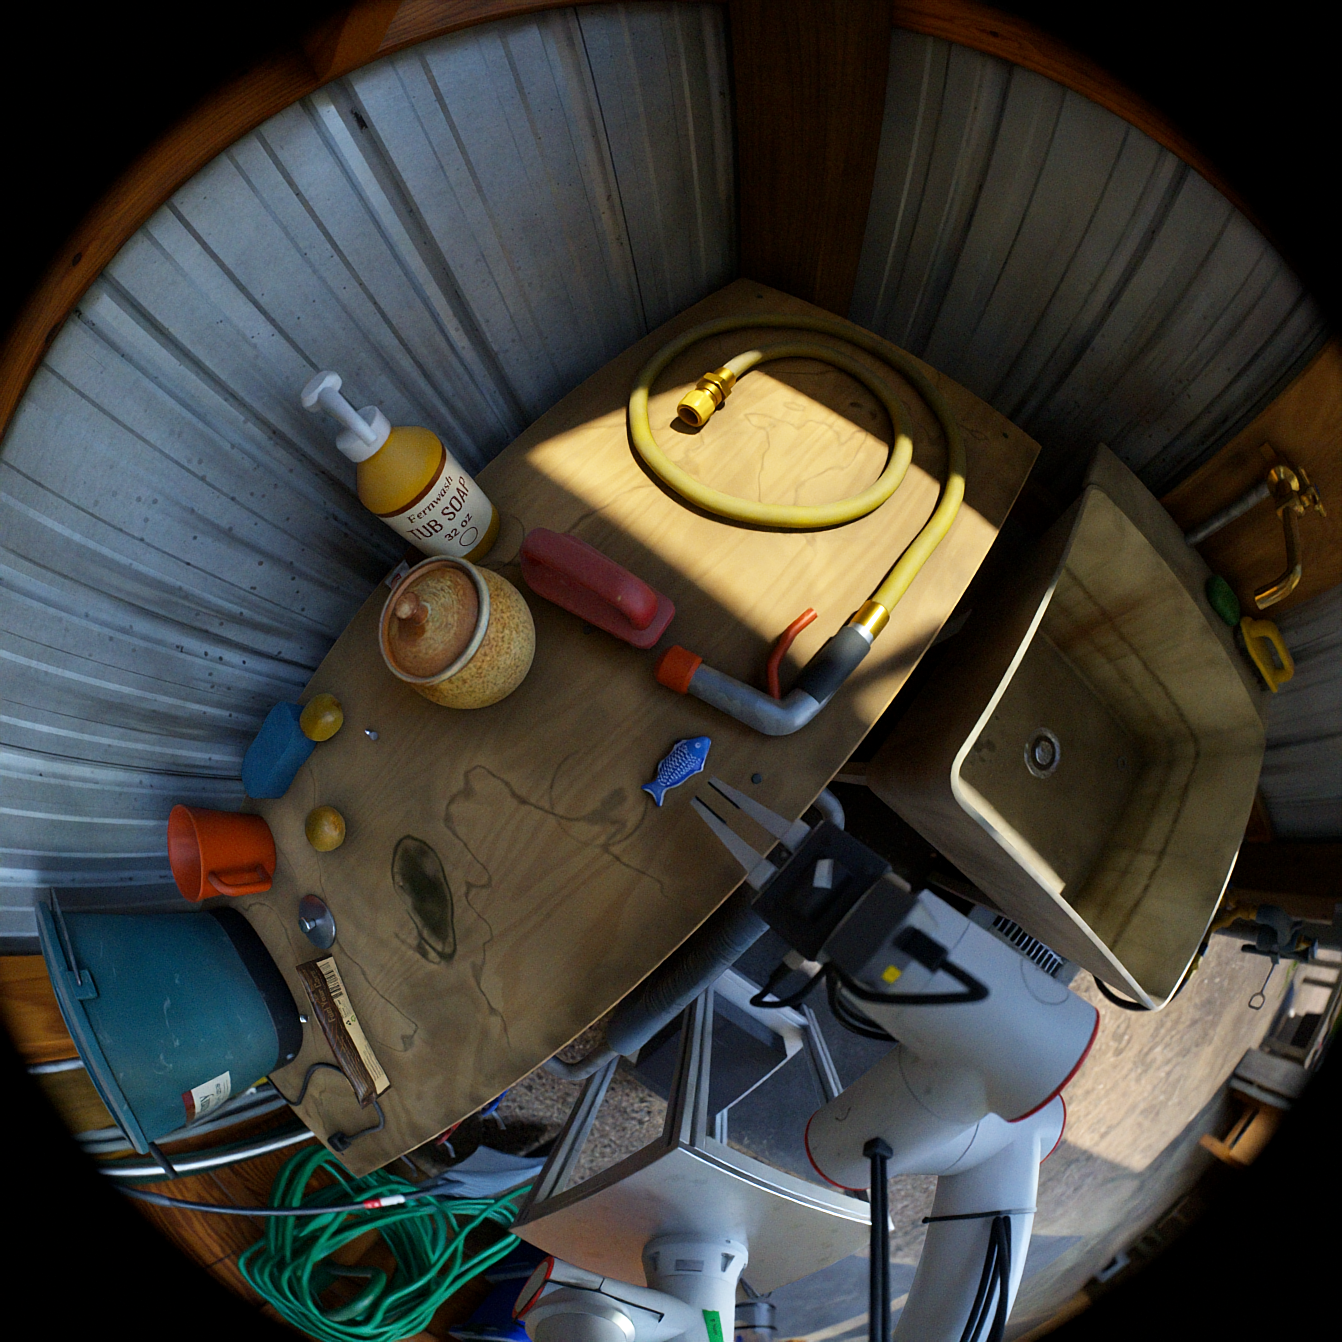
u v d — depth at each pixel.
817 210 0.336
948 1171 0.127
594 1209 0.303
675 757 0.360
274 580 0.367
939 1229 0.093
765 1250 0.259
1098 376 0.349
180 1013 0.179
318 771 0.407
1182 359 0.204
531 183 0.250
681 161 0.312
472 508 0.376
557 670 0.397
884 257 0.453
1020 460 0.392
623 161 0.276
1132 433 0.365
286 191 0.102
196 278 0.100
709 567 0.401
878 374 0.433
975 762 0.621
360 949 0.361
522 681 0.399
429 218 0.220
